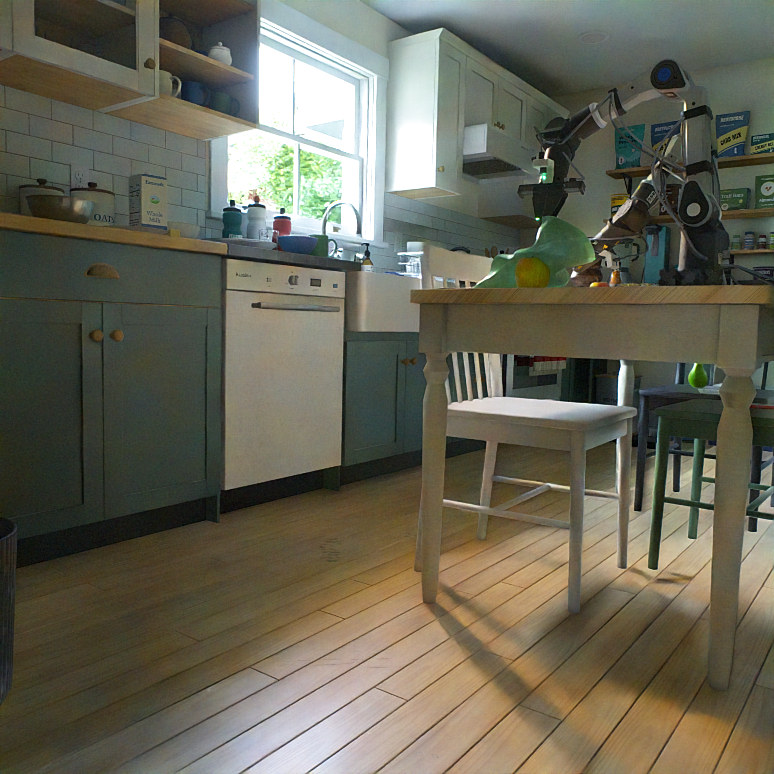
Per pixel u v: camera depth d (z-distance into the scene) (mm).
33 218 1747
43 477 1847
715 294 1263
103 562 1944
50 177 2410
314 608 1665
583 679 1358
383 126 3839
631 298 1350
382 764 1079
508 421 1744
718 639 1317
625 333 1400
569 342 1470
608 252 1973
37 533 1836
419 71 3739
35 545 1911
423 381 3262
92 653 1414
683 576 1947
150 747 1108
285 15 3202
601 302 1386
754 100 4309
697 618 1663
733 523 1289
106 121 2559
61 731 1144
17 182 2323
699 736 1175
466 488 2949
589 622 1624
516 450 3905
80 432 1921
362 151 3839
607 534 2331
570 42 4101
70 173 2459
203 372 2242
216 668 1365
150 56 2323
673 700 1288
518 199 4568
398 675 1356
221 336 2307
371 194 3826
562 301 1432
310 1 3357
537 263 1516
